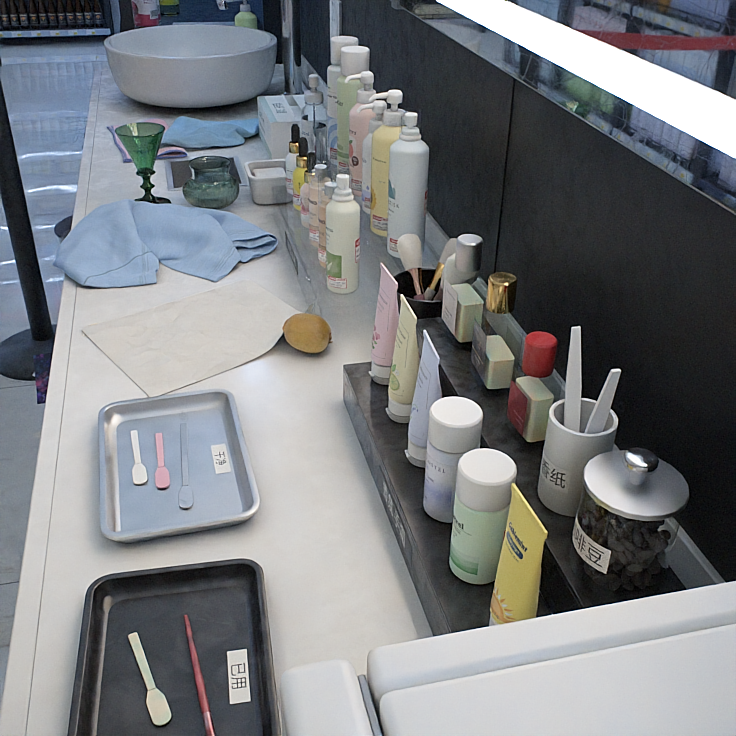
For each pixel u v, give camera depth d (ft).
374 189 3.400
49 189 12.576
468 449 2.106
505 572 1.790
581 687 0.895
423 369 2.302
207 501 2.502
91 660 1.991
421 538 2.185
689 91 1.760
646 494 1.734
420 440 2.377
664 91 1.847
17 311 9.335
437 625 2.046
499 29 2.682
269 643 2.002
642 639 0.959
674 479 1.779
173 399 2.885
